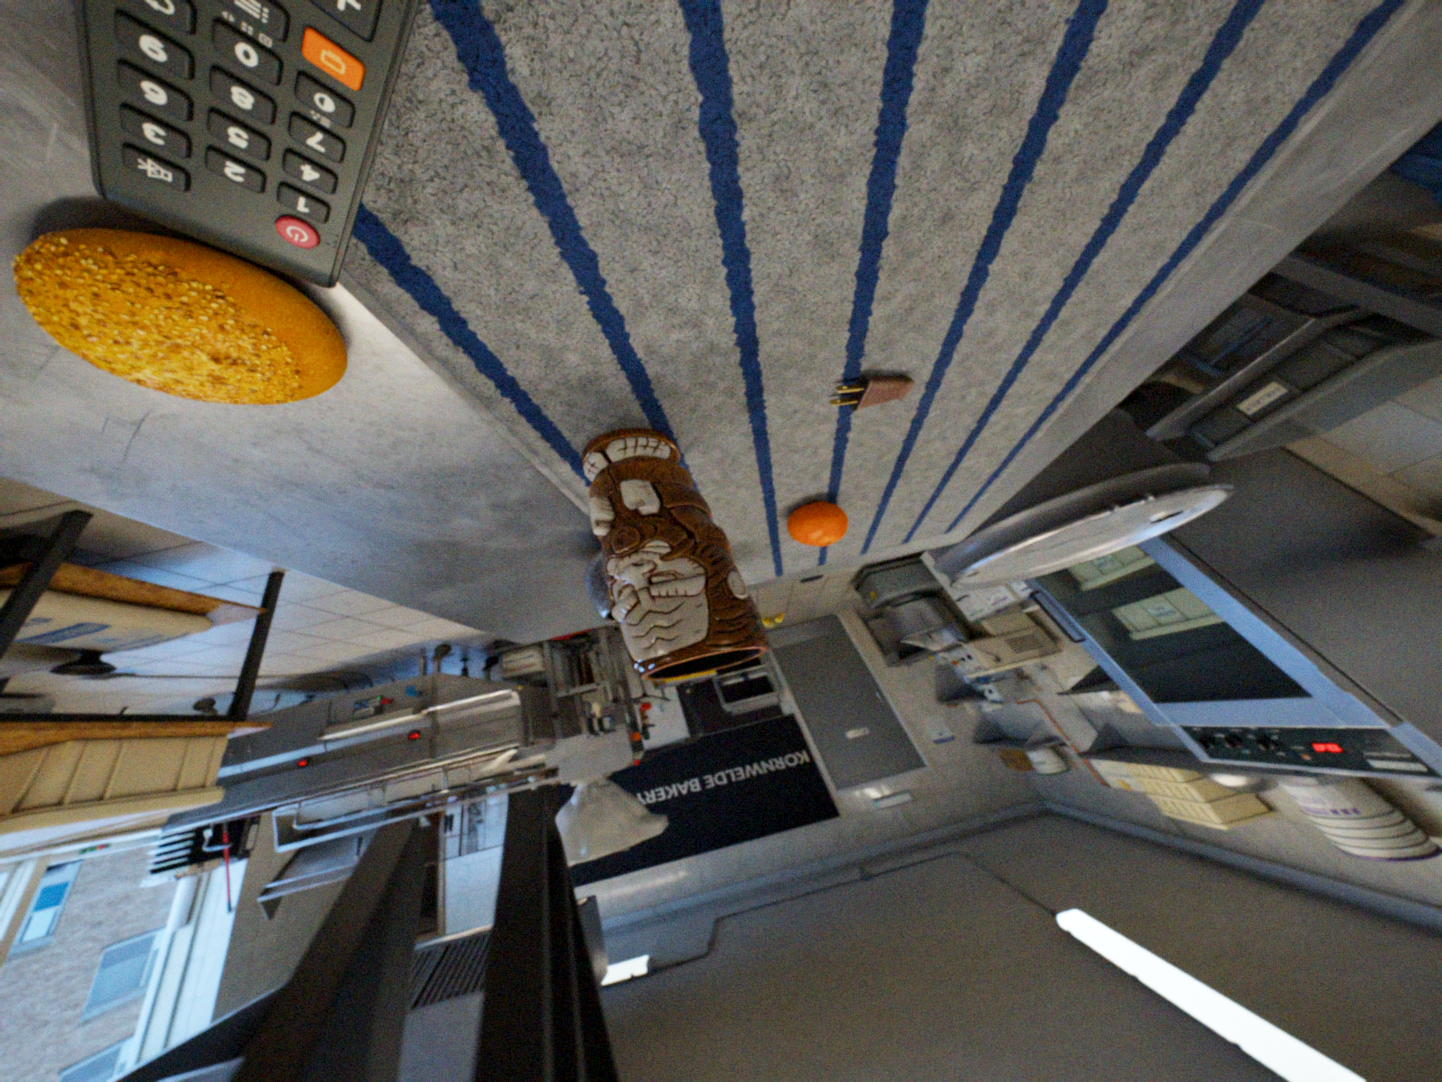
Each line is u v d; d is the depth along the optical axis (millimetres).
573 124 136
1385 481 1418
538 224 158
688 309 203
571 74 126
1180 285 270
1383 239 1252
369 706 2651
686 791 4272
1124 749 2805
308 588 1839
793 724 4544
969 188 182
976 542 1048
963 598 3012
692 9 120
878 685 4719
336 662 2745
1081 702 3099
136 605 1316
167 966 2973
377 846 55
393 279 163
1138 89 163
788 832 4033
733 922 3359
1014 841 3535
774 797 4183
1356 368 1043
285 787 2438
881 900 3112
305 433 221
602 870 3965
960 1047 1739
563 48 121
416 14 110
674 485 239
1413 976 1558
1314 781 1664
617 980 2868
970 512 566
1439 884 1668
